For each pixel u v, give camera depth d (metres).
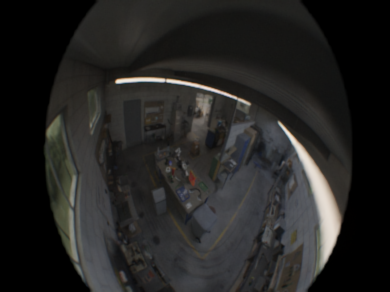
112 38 0.370
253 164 6.334
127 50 0.869
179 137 6.185
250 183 4.782
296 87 0.161
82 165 0.643
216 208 3.373
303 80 0.154
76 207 0.307
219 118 9.214
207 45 0.412
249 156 5.707
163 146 5.420
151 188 3.300
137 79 1.547
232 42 0.317
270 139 6.759
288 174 3.623
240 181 4.754
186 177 3.089
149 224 2.343
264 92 1.815
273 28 0.163
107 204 1.343
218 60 0.357
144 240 1.365
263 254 1.410
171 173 3.048
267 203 3.856
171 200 3.204
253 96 2.287
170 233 2.361
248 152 5.375
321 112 0.106
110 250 0.642
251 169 5.807
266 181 5.182
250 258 1.777
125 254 0.946
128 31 0.392
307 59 0.106
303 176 2.132
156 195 2.366
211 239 2.479
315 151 0.250
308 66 0.114
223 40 0.343
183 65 2.447
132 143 4.572
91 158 1.043
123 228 1.772
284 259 0.972
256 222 3.057
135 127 4.386
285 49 0.168
